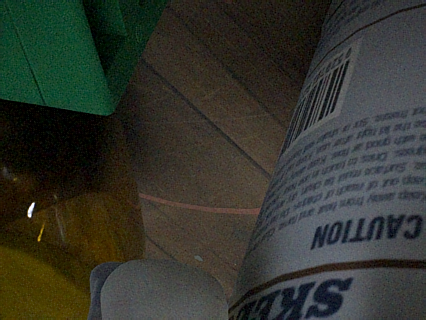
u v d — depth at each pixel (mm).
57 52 207
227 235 346
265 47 262
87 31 201
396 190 162
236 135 297
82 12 197
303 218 173
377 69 187
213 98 286
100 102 217
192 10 259
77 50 205
